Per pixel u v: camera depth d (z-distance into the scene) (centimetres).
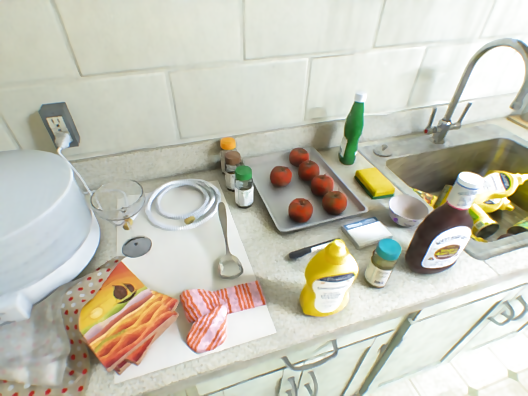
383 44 92.4
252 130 97.8
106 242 76.3
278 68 87.2
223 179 96.0
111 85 76.8
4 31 64.1
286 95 93.3
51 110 72.3
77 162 85.0
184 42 75.8
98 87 76.2
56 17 65.6
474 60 93.9
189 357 55.5
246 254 73.4
